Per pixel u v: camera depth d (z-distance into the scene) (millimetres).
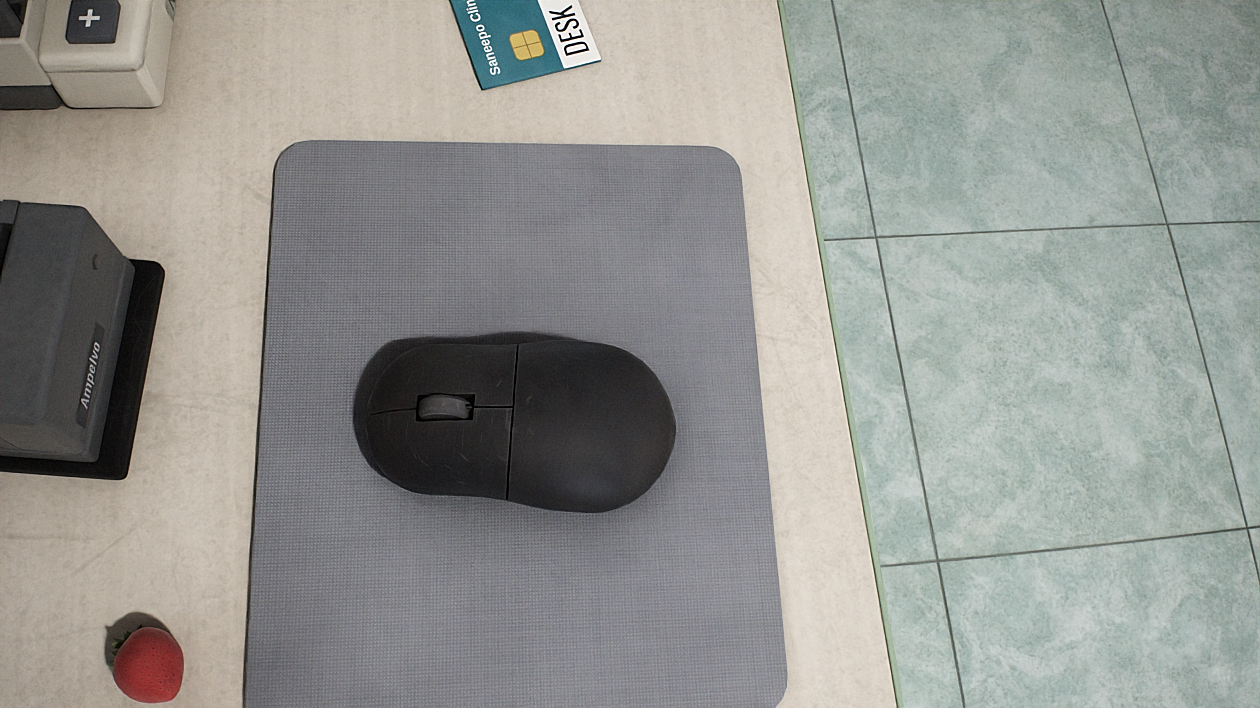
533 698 366
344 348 398
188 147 421
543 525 385
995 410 1243
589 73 453
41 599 362
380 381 377
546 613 376
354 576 372
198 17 440
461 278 412
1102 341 1287
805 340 425
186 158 420
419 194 422
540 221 424
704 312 419
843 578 396
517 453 358
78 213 343
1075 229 1333
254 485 383
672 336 414
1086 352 1280
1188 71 1436
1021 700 1139
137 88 404
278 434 385
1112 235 1337
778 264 434
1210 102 1424
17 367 324
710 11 469
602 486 363
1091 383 1268
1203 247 1347
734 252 429
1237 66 1450
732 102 456
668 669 374
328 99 435
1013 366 1263
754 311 426
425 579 375
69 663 356
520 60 448
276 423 386
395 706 360
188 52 435
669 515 392
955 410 1237
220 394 392
